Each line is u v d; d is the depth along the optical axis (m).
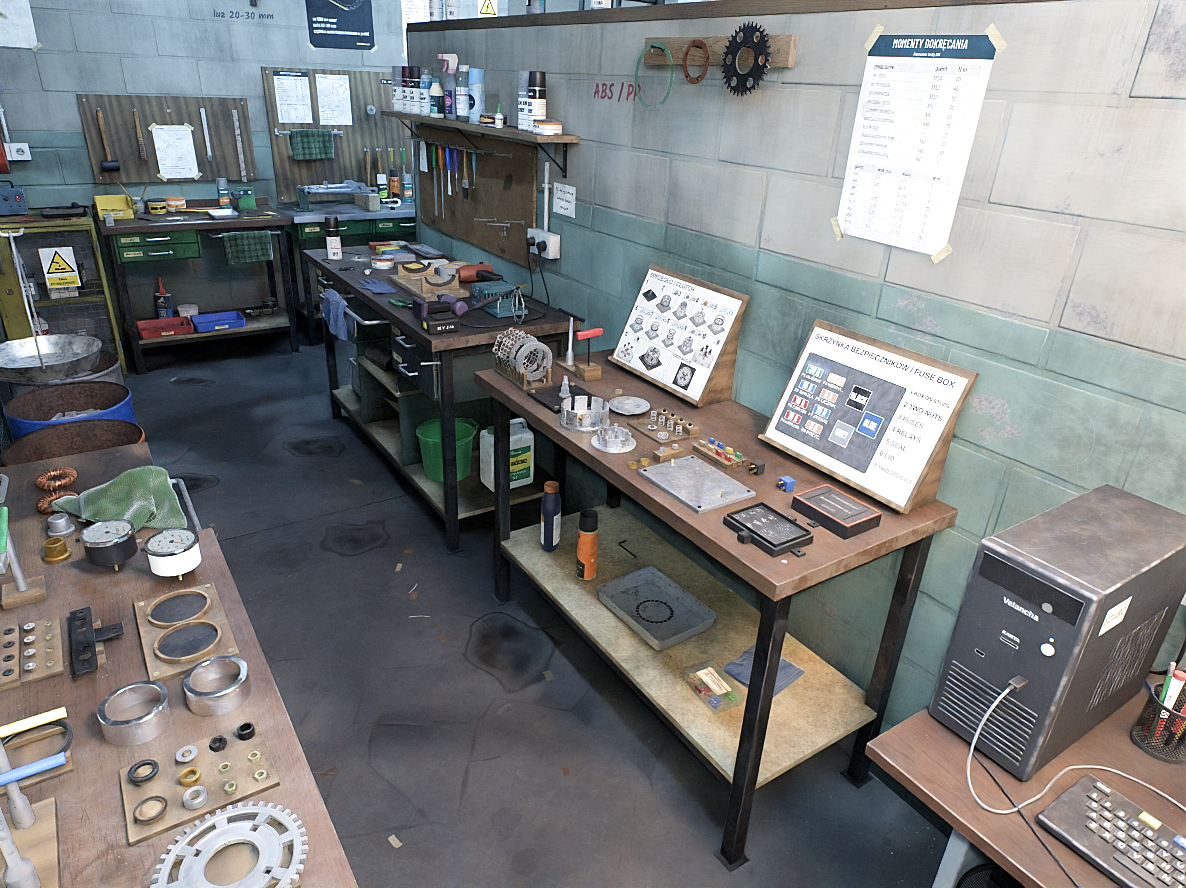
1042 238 1.480
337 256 3.625
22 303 4.107
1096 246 1.405
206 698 1.084
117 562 1.373
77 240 4.554
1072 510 1.270
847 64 1.752
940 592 1.832
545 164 2.858
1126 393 1.413
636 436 2.026
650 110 2.270
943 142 1.601
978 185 1.562
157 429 3.926
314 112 5.028
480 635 2.593
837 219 1.858
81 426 2.630
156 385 4.453
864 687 2.096
